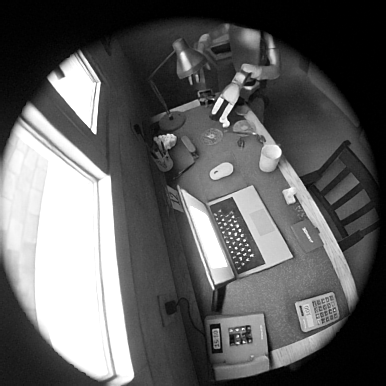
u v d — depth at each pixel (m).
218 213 0.706
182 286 0.643
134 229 0.486
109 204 0.411
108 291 0.327
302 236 0.599
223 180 0.776
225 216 0.694
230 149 0.838
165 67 1.504
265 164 0.704
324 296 0.507
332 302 0.491
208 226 0.611
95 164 0.403
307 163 1.503
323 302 0.498
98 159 0.423
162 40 1.279
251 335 0.499
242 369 0.429
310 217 0.630
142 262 0.465
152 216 0.686
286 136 1.667
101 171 0.426
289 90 1.922
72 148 0.341
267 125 1.774
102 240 0.376
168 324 0.480
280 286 0.567
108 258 0.355
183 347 0.518
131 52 1.305
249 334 0.500
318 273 0.551
